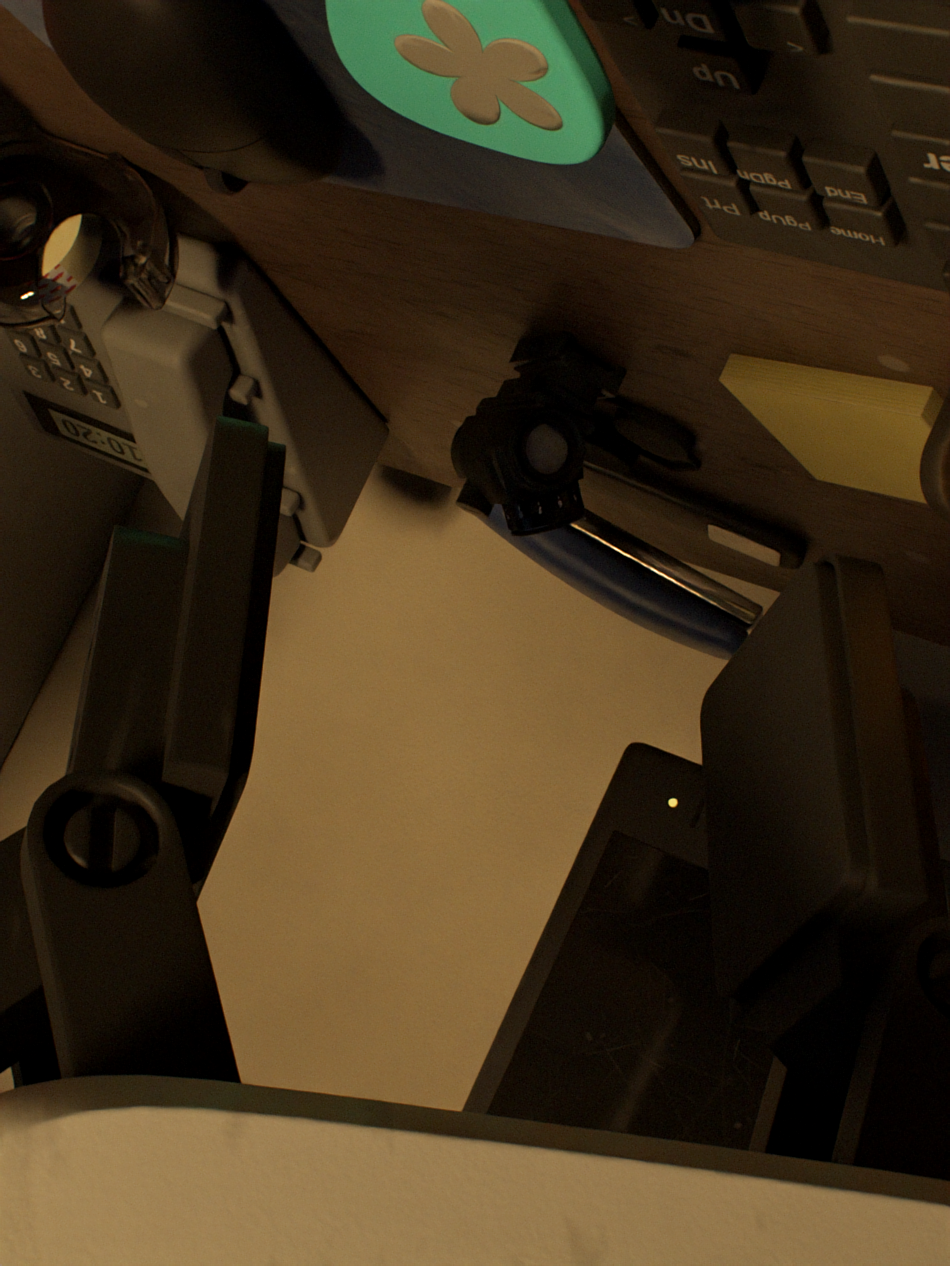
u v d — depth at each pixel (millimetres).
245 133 499
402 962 977
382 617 1057
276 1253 115
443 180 551
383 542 1074
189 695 150
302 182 539
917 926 163
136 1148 116
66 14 475
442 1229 119
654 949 664
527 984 683
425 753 1014
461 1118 127
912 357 530
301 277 735
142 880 142
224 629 155
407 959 977
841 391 563
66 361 860
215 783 148
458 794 996
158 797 147
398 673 1039
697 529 805
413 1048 958
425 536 1062
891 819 166
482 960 957
